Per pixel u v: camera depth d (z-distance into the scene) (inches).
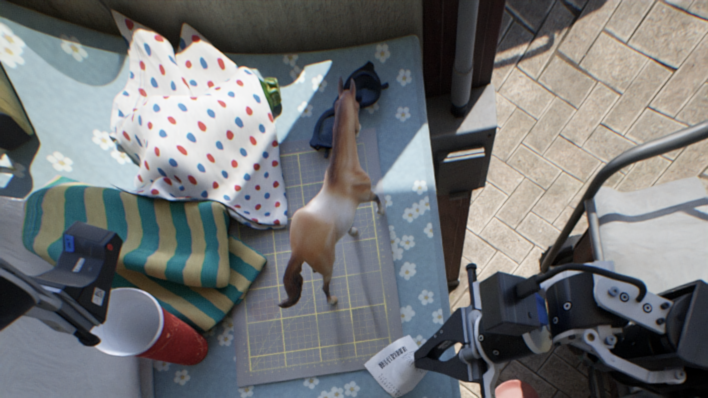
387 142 22.25
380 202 20.40
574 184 57.70
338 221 16.78
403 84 22.65
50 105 23.33
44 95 23.38
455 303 56.43
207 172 20.86
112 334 17.88
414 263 21.11
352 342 20.56
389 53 22.92
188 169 20.33
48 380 20.71
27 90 23.41
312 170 22.17
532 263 56.41
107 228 20.50
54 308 12.63
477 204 58.28
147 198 20.60
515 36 61.35
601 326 12.05
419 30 23.40
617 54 59.76
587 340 11.73
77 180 22.85
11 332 21.13
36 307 13.05
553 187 57.86
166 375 21.07
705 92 58.04
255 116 21.32
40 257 20.05
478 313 15.35
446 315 20.63
